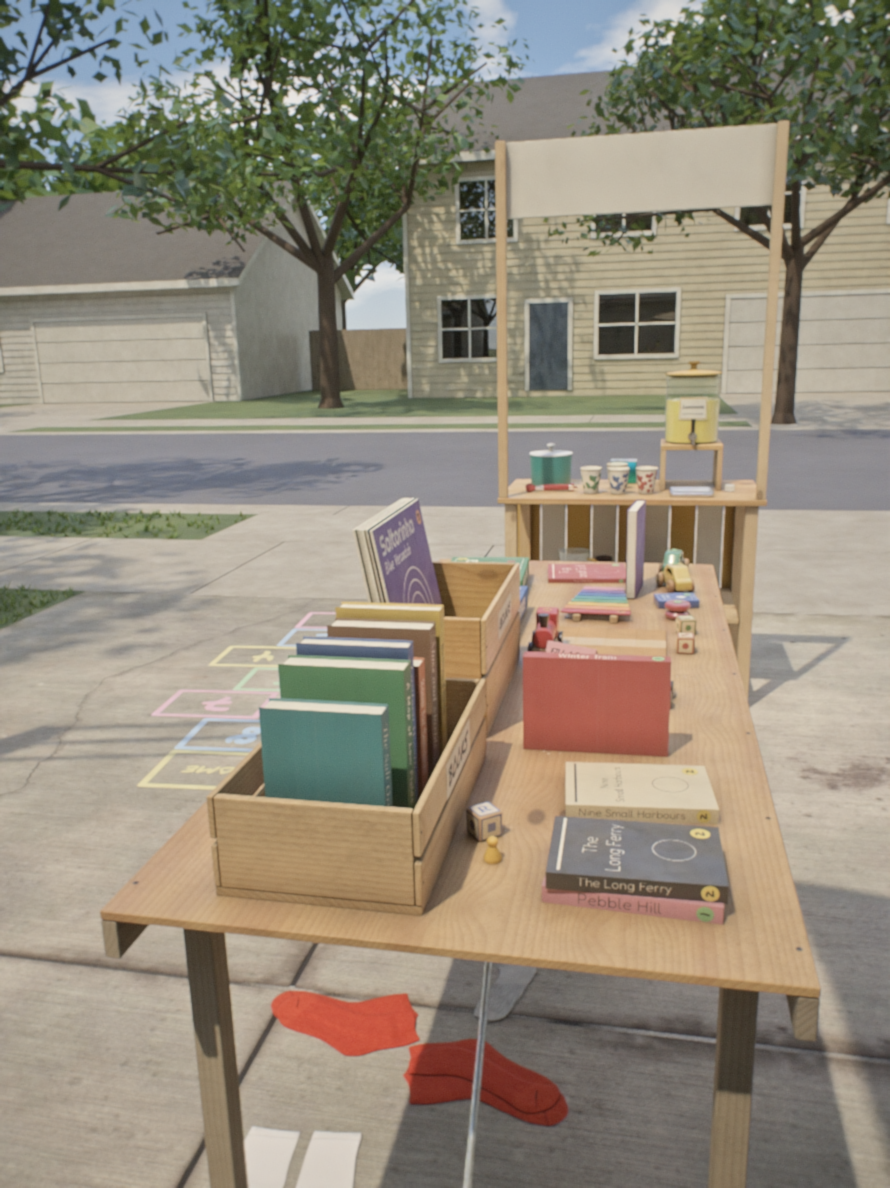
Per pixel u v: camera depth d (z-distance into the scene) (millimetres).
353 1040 1917
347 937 1010
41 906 2425
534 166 3273
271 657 4320
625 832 1126
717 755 1422
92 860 2638
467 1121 1721
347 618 1320
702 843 1097
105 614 5105
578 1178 1598
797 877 2465
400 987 2084
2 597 5408
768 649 4254
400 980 2107
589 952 973
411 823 1016
